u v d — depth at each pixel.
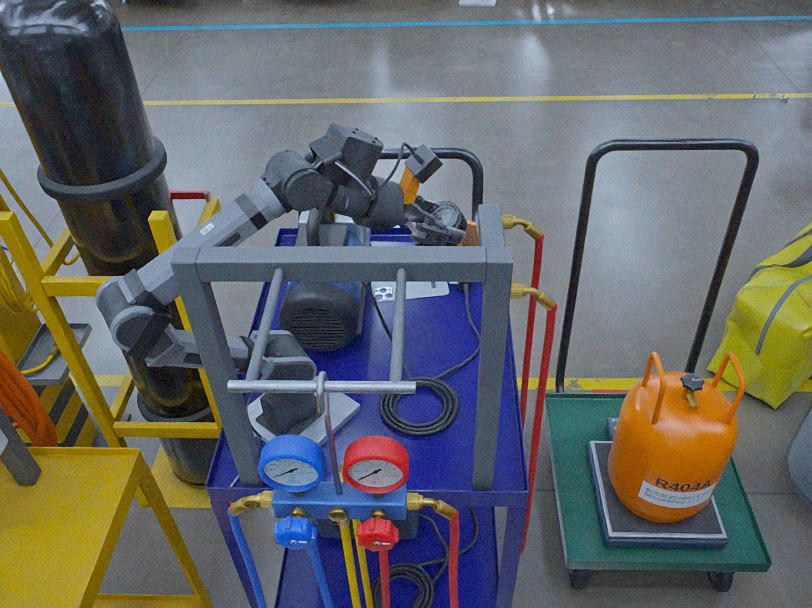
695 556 1.624
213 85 4.062
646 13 4.699
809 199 3.027
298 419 1.164
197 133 3.635
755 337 2.127
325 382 0.666
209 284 0.846
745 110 3.644
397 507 0.774
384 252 0.797
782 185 3.114
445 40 4.457
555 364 2.354
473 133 3.548
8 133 3.697
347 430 1.181
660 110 3.672
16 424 1.373
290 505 0.779
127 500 1.154
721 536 1.606
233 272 0.802
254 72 4.179
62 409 1.970
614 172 3.235
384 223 0.999
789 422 2.146
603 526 1.652
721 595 1.755
